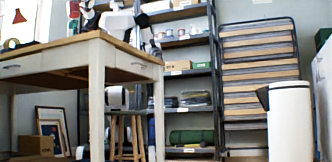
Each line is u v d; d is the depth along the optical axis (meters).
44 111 2.544
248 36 2.369
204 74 2.786
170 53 2.999
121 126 1.774
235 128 2.401
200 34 2.566
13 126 2.109
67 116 2.889
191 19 2.953
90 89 1.044
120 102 2.018
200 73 2.769
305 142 1.541
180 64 2.649
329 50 1.375
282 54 2.234
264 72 2.278
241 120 2.400
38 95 2.515
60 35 2.875
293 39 2.177
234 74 2.379
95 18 2.197
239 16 2.749
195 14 2.896
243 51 2.371
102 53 1.075
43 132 2.426
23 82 1.492
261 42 2.301
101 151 1.016
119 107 2.038
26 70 1.224
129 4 3.229
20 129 2.260
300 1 2.516
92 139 1.015
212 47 2.504
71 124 2.938
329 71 1.425
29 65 1.219
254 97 2.270
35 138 2.114
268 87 1.718
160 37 2.846
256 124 2.333
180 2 2.728
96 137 1.008
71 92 2.989
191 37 2.598
